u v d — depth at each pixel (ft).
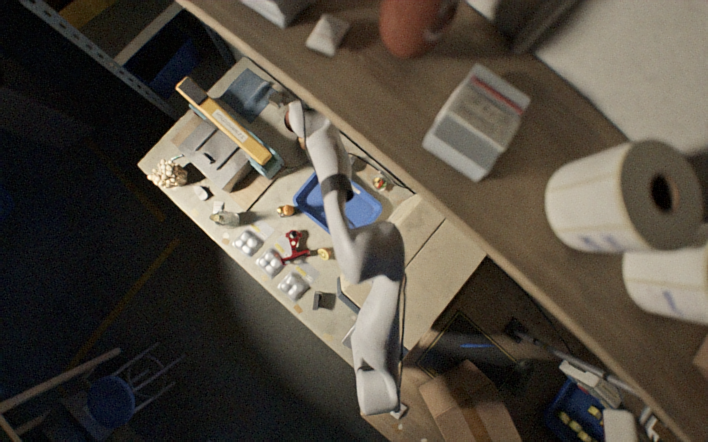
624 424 1.162
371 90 0.837
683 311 0.610
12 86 3.668
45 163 5.375
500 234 0.785
